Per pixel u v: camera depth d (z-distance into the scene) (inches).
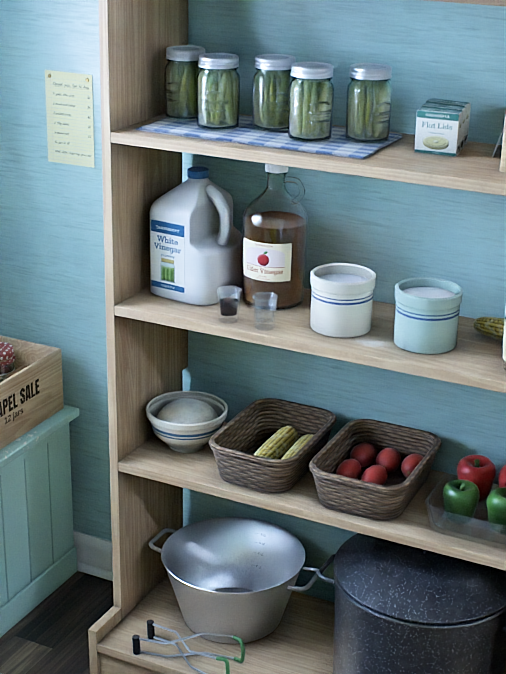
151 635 102.60
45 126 106.62
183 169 101.98
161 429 99.77
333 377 102.17
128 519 103.20
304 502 94.32
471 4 87.27
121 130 90.47
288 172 97.87
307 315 93.71
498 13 86.65
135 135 89.09
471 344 88.90
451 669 90.08
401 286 88.45
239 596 98.63
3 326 116.08
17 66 105.87
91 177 106.24
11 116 107.85
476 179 79.17
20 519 110.46
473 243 93.03
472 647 89.87
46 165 107.91
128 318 97.20
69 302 111.71
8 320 115.57
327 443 96.28
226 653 101.19
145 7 91.18
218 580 109.58
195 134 88.66
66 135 105.86
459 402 97.85
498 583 91.93
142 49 91.87
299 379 103.67
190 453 101.50
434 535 90.15
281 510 94.20
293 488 96.33
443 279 89.07
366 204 95.83
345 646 93.75
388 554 94.12
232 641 102.07
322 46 93.19
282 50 94.71
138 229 96.12
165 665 99.54
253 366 105.27
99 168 105.58
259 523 108.89
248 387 106.19
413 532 90.49
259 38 95.22
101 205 106.73
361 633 91.49
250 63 96.24
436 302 85.30
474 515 92.95
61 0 101.83
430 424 99.63
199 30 97.23
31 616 113.56
